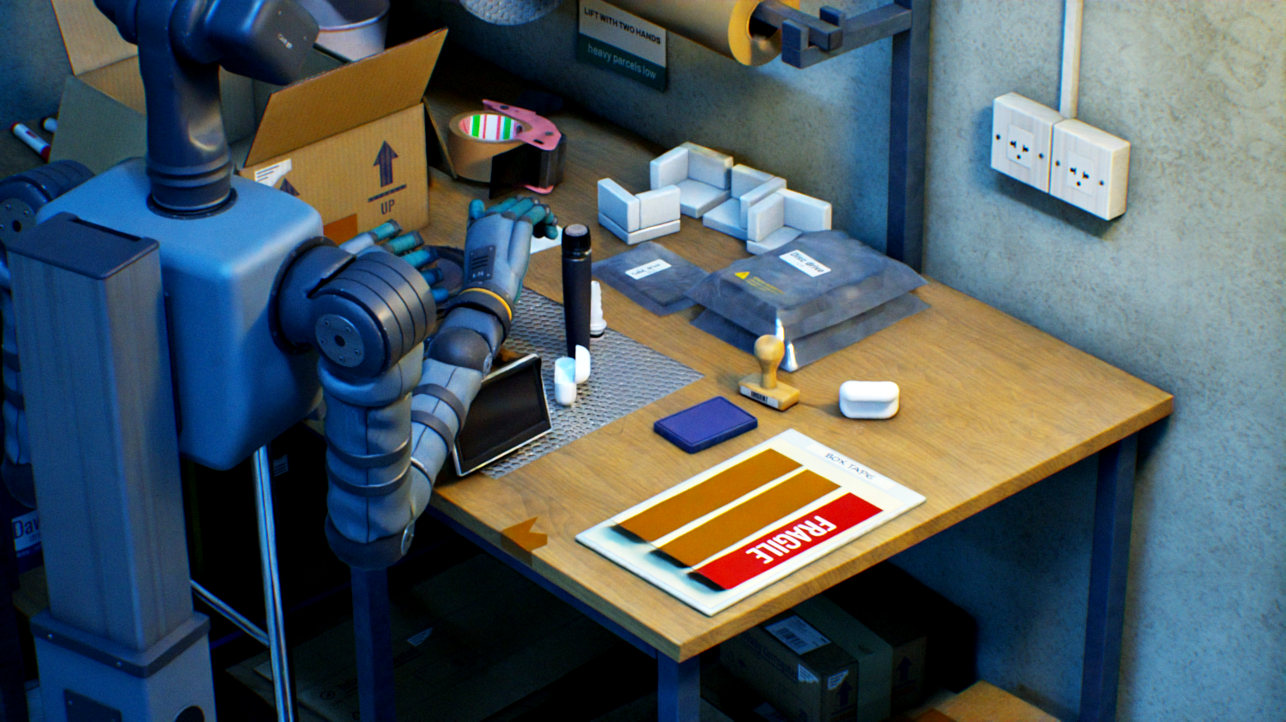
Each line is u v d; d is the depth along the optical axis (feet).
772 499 10.760
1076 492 11.997
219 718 13.139
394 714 11.898
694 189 12.664
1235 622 11.577
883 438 11.129
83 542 9.522
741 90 12.690
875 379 11.478
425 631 13.589
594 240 12.414
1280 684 11.505
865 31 11.425
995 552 12.470
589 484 10.891
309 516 14.354
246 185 9.598
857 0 11.993
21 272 9.147
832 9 11.352
